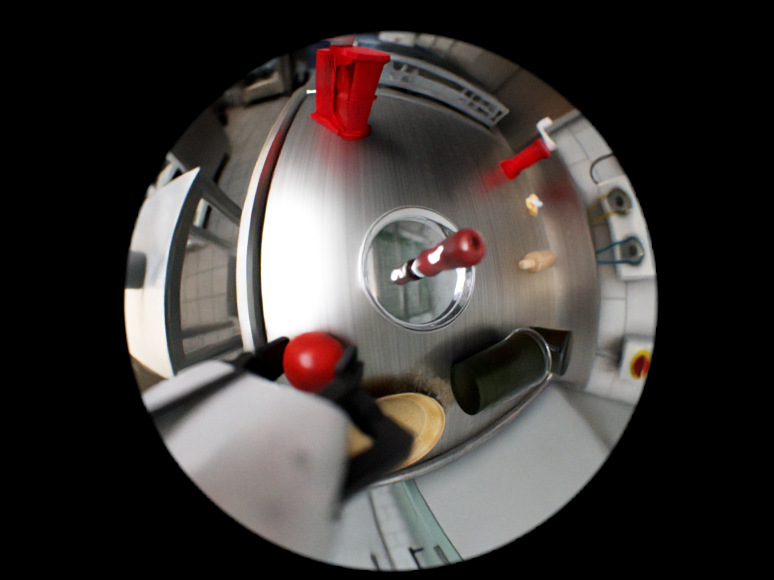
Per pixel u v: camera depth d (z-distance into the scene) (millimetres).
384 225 161
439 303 181
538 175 263
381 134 163
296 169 133
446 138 199
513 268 235
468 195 205
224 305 721
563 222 245
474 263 96
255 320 117
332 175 147
